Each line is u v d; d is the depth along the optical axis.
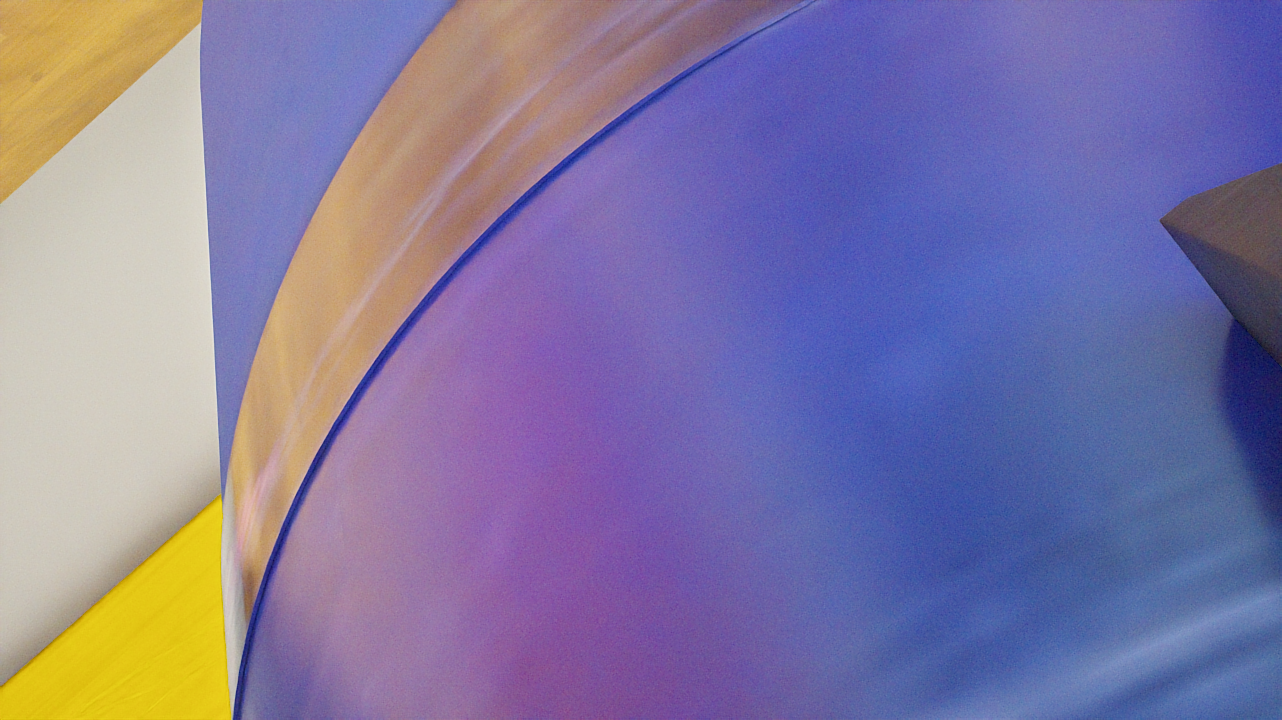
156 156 0.796
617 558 0.130
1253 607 0.106
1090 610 0.109
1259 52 0.137
